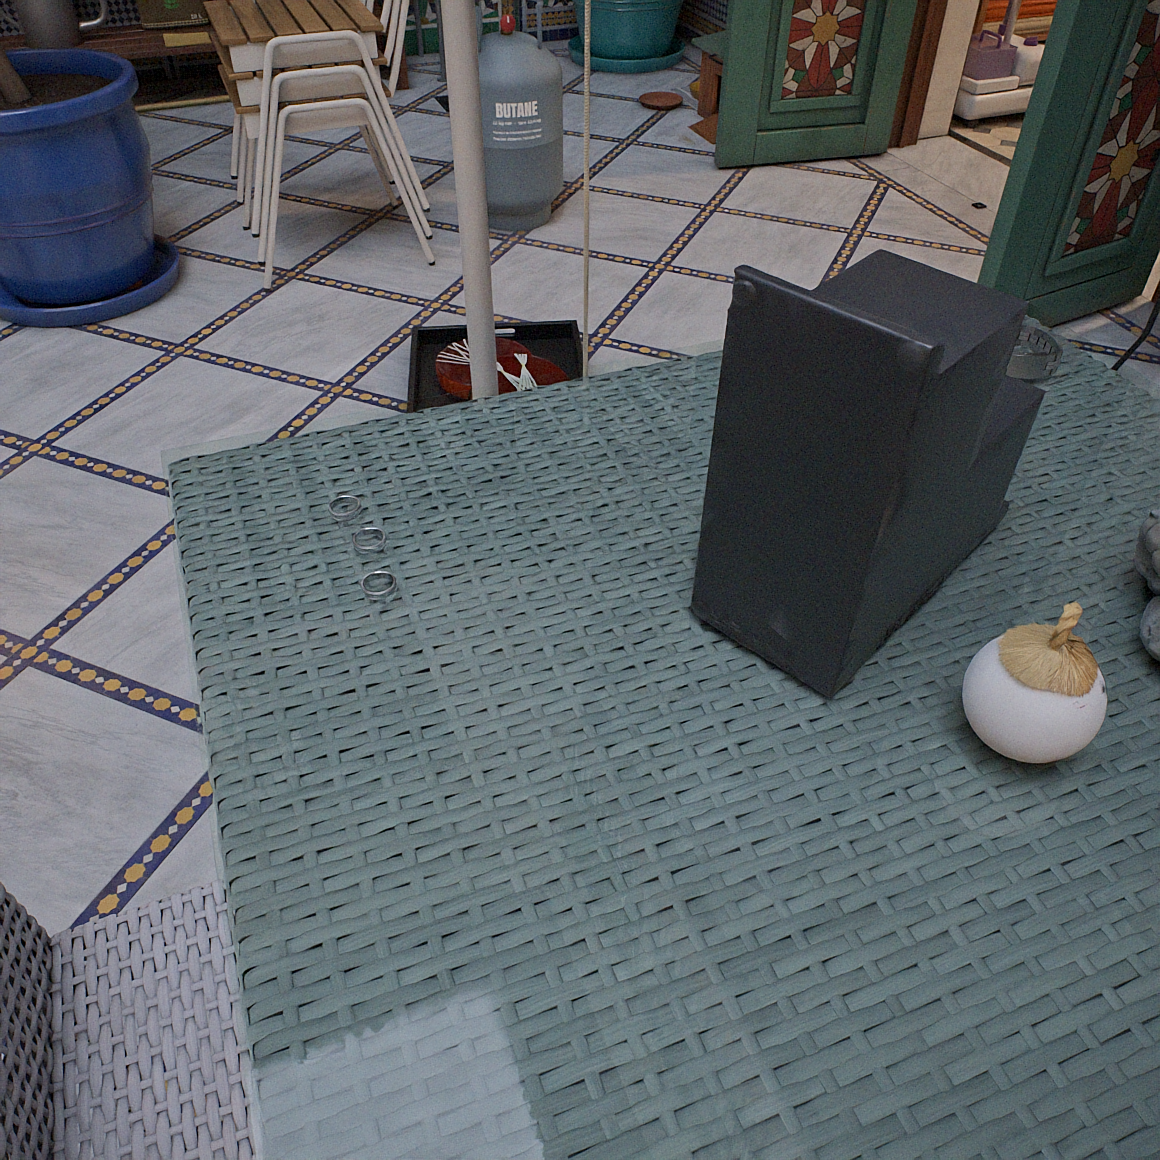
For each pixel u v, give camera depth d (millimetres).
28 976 733
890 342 436
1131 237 2397
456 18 1098
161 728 1530
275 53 2316
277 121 2409
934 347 426
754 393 505
